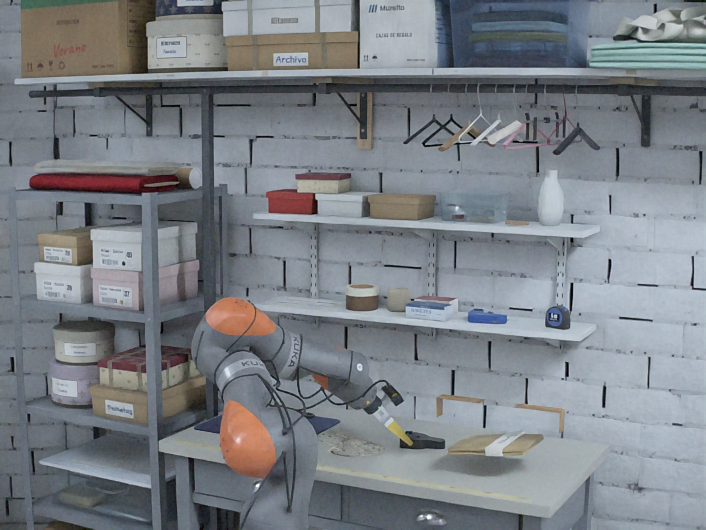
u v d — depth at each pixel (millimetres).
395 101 3635
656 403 3356
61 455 4029
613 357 3404
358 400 3290
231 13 3466
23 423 3934
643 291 3335
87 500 3939
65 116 4293
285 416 2770
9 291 4396
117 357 3839
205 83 3970
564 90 3072
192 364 3930
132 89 3762
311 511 3266
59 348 3900
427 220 3474
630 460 3417
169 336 4188
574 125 3370
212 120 3647
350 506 3201
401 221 3459
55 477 4526
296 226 3717
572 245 3422
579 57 3331
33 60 3837
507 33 3110
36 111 4308
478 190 3542
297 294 3904
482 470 3163
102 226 4076
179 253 3832
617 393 3412
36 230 4374
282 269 3921
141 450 4094
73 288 3789
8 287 4393
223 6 3474
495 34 3127
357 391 3278
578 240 3412
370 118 3665
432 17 3170
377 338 3778
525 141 3473
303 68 3367
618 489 3446
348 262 3795
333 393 3176
